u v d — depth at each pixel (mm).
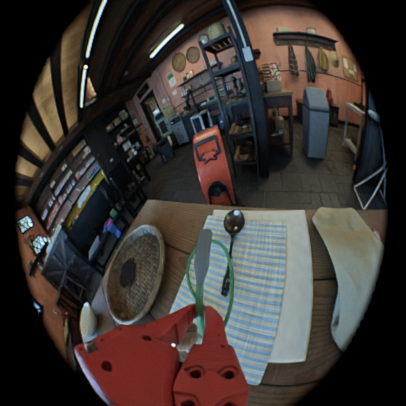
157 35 1241
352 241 51
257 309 132
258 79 754
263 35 1220
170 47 1868
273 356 71
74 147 1982
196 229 300
